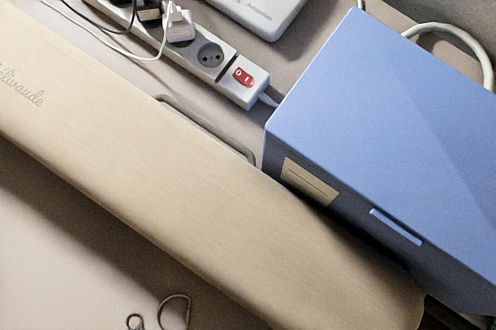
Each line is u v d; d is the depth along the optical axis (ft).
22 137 2.153
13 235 2.388
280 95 2.553
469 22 2.582
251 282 2.028
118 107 2.171
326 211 2.234
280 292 2.021
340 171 1.729
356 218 2.016
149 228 2.083
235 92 2.428
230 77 2.443
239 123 2.519
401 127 1.765
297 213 2.090
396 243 1.964
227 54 2.453
